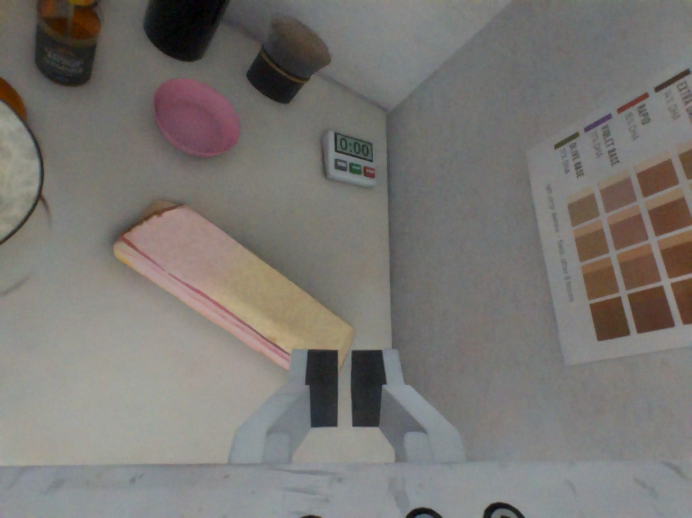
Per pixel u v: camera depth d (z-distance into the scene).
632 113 0.348
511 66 0.477
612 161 0.352
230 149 0.463
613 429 0.306
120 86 0.414
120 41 0.430
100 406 0.320
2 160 0.255
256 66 0.490
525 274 0.397
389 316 0.514
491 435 0.385
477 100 0.509
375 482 0.087
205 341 0.380
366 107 0.622
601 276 0.337
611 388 0.314
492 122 0.480
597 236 0.347
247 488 0.085
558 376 0.348
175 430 0.344
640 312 0.308
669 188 0.312
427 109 0.587
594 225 0.351
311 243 0.483
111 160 0.386
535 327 0.375
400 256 0.556
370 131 0.609
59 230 0.343
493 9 0.513
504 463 0.093
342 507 0.082
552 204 0.388
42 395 0.303
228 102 0.454
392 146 0.637
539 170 0.409
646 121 0.338
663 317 0.295
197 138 0.439
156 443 0.333
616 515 0.082
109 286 0.351
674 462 0.094
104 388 0.326
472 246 0.459
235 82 0.497
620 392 0.308
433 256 0.505
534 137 0.427
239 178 0.457
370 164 0.558
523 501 0.084
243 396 0.383
